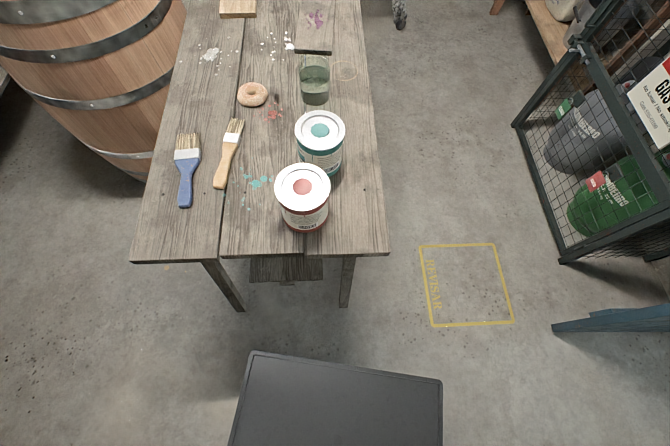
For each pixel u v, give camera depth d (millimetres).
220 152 857
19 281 1472
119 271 1509
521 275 1579
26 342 1367
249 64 1000
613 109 1295
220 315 1444
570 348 1444
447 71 2166
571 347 1446
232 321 1435
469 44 2292
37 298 1444
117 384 1314
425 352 1413
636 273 1608
